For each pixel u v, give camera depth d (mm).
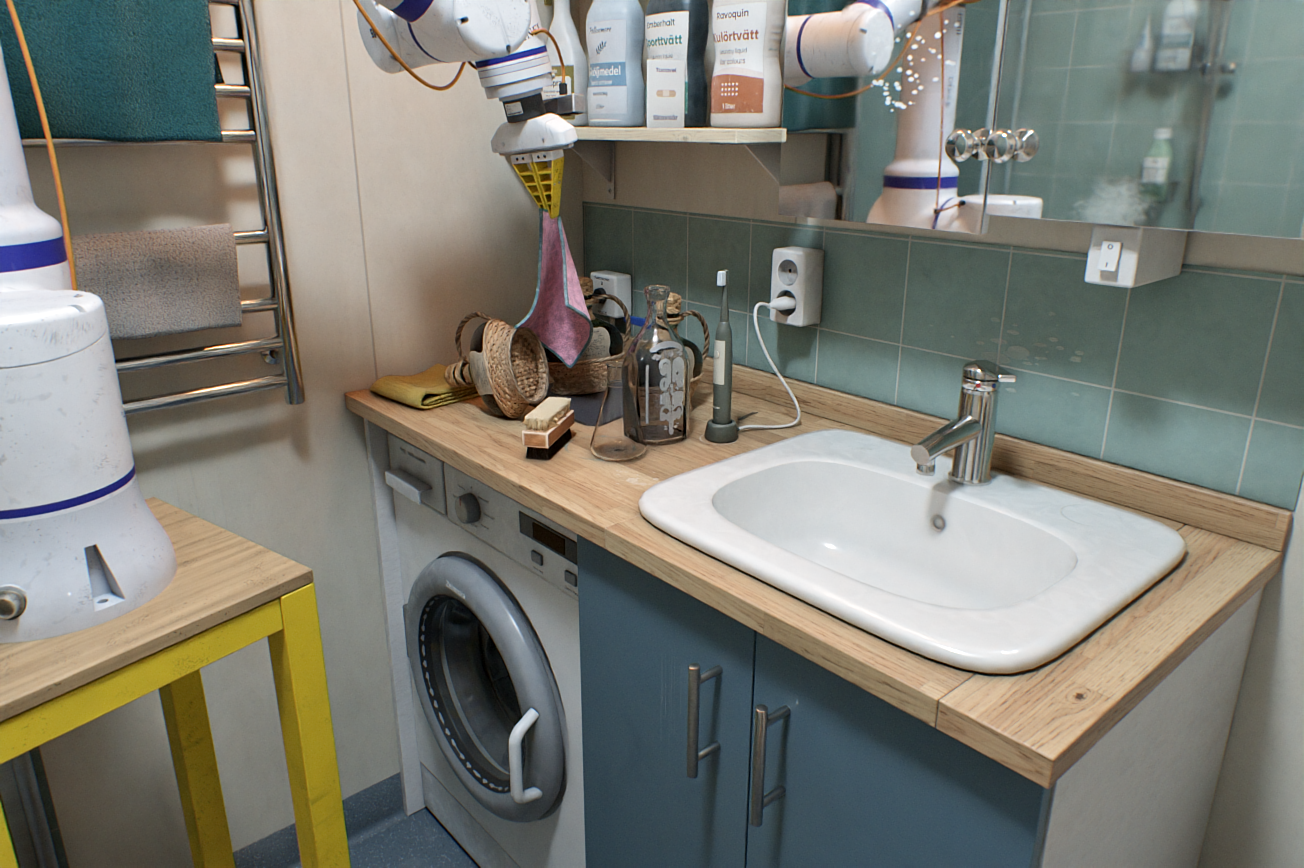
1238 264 965
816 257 1356
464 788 1677
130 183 1279
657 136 1303
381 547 1659
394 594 1700
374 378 1591
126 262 1208
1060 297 1113
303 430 1529
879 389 1345
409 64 1141
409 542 1634
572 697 1304
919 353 1280
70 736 1402
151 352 1348
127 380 1336
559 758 1342
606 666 1137
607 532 1039
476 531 1416
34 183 1207
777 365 1488
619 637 1101
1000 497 1076
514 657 1330
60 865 1436
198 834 1219
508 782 1470
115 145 1189
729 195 1495
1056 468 1149
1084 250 1082
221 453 1450
